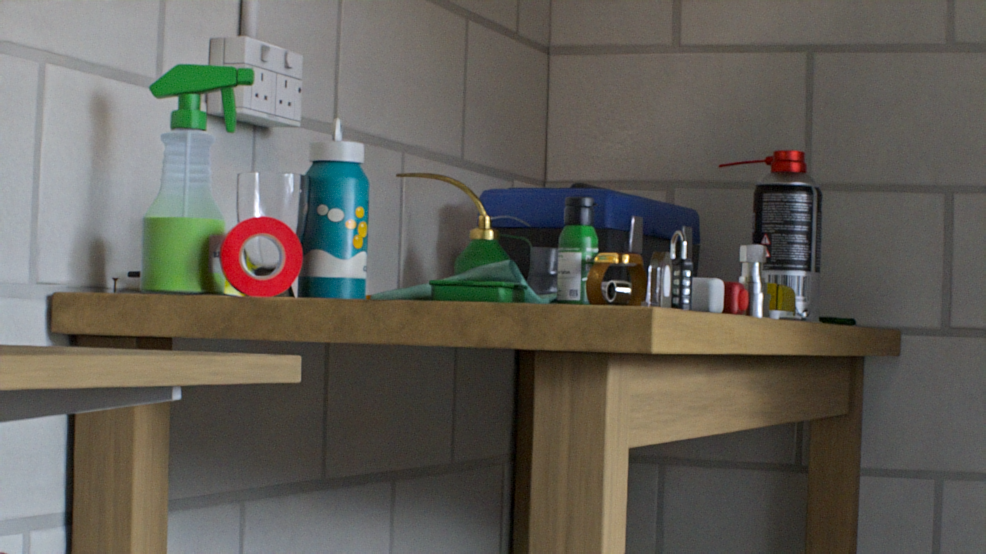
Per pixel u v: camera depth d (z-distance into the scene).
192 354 1.432
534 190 2.742
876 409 3.072
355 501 2.576
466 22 2.899
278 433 2.356
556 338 1.692
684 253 1.951
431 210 2.792
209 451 2.191
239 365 1.471
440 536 2.869
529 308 1.700
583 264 2.064
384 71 2.616
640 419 1.854
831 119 3.096
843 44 3.091
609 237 2.695
